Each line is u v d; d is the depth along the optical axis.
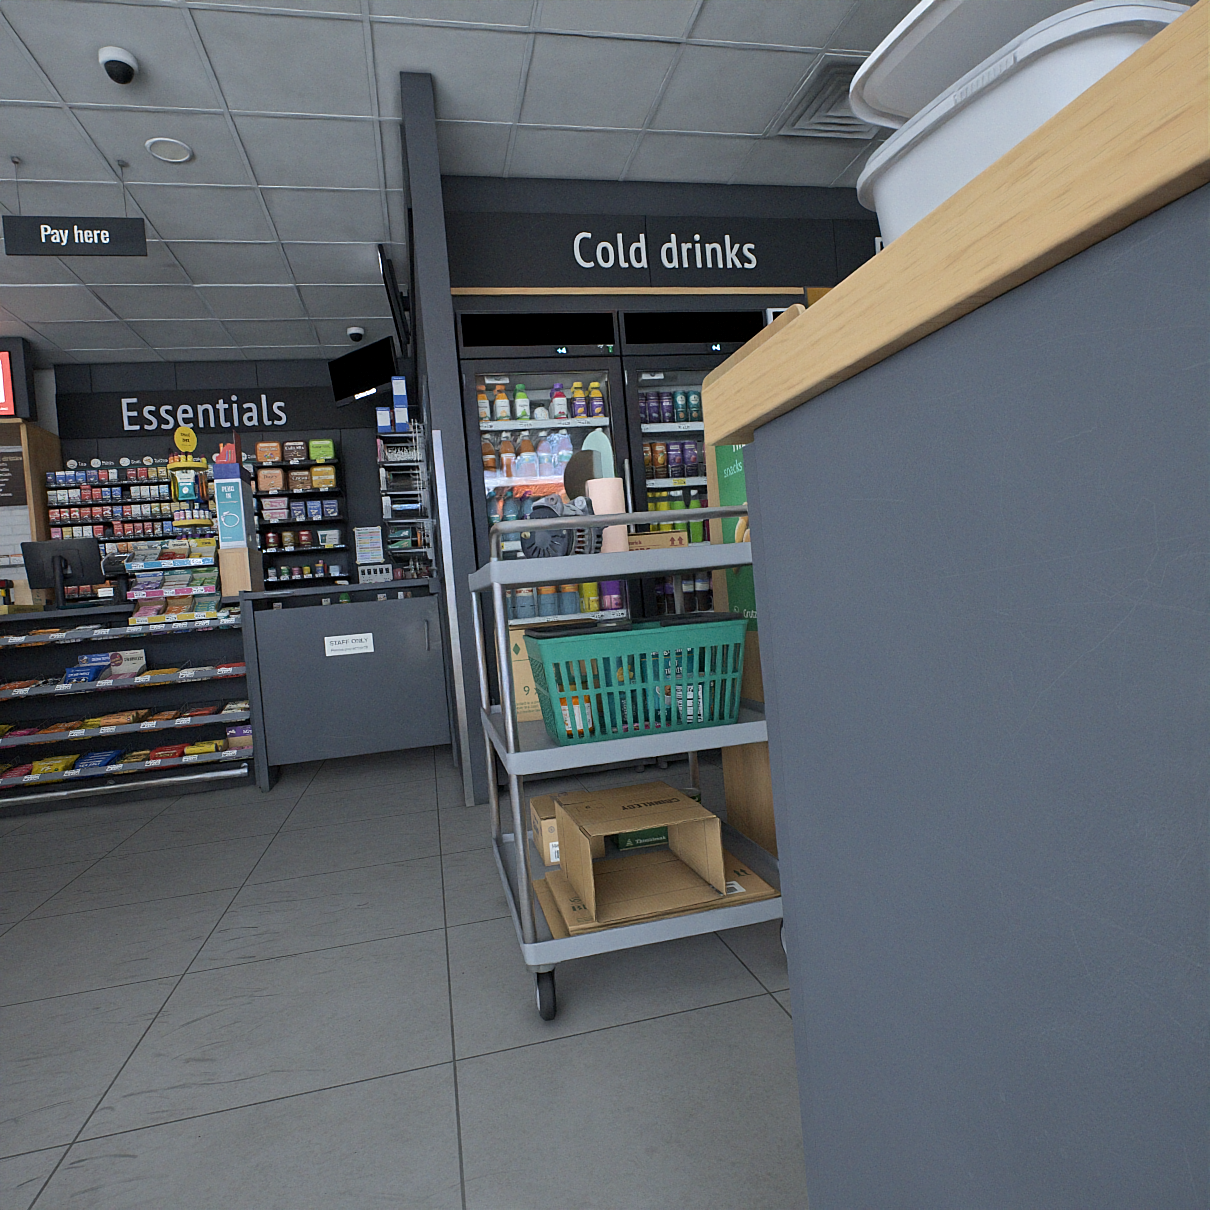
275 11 2.765
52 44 2.831
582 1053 1.385
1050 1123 0.230
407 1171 1.132
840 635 0.322
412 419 6.643
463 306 3.928
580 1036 1.438
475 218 3.928
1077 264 0.195
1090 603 0.200
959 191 0.219
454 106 3.385
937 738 0.266
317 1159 1.174
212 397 6.299
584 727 1.533
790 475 0.353
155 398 6.207
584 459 1.830
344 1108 1.289
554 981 1.491
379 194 4.041
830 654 0.332
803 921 0.381
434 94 3.294
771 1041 1.370
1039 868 0.226
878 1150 0.330
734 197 4.255
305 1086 1.360
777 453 0.363
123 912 2.297
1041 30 0.256
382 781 3.769
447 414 3.155
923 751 0.274
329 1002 1.649
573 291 4.028
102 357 6.032
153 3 2.682
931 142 0.300
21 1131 1.305
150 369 6.220
